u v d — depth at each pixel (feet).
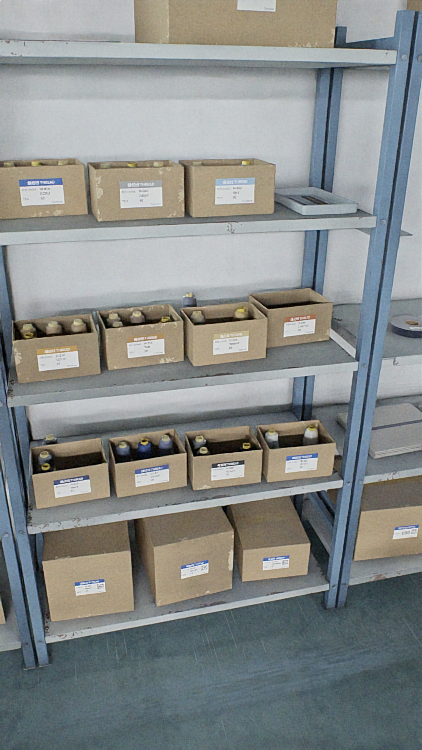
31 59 4.204
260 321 5.318
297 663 6.140
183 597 6.367
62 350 4.970
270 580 6.656
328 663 6.141
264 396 7.161
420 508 6.743
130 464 5.596
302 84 5.742
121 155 5.620
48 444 5.975
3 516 5.212
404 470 6.162
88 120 5.423
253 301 5.835
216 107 5.643
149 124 5.564
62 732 5.449
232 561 6.369
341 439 6.693
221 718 5.592
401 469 6.176
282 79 5.678
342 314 6.538
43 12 4.983
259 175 4.758
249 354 5.428
